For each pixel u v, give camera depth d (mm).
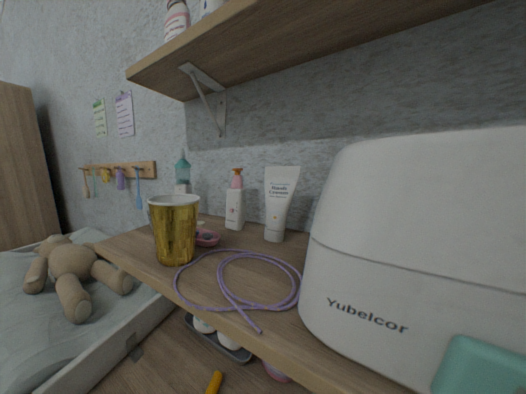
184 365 394
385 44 245
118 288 503
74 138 984
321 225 126
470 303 82
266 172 305
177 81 355
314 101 305
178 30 331
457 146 81
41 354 329
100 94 727
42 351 336
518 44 190
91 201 1013
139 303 494
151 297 504
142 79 343
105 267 567
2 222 1030
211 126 439
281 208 293
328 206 123
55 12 828
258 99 360
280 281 208
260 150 377
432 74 227
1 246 1041
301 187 344
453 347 85
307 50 269
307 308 139
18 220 1084
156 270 237
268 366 367
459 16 207
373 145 102
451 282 84
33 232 1150
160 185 605
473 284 81
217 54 272
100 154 831
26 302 466
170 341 449
